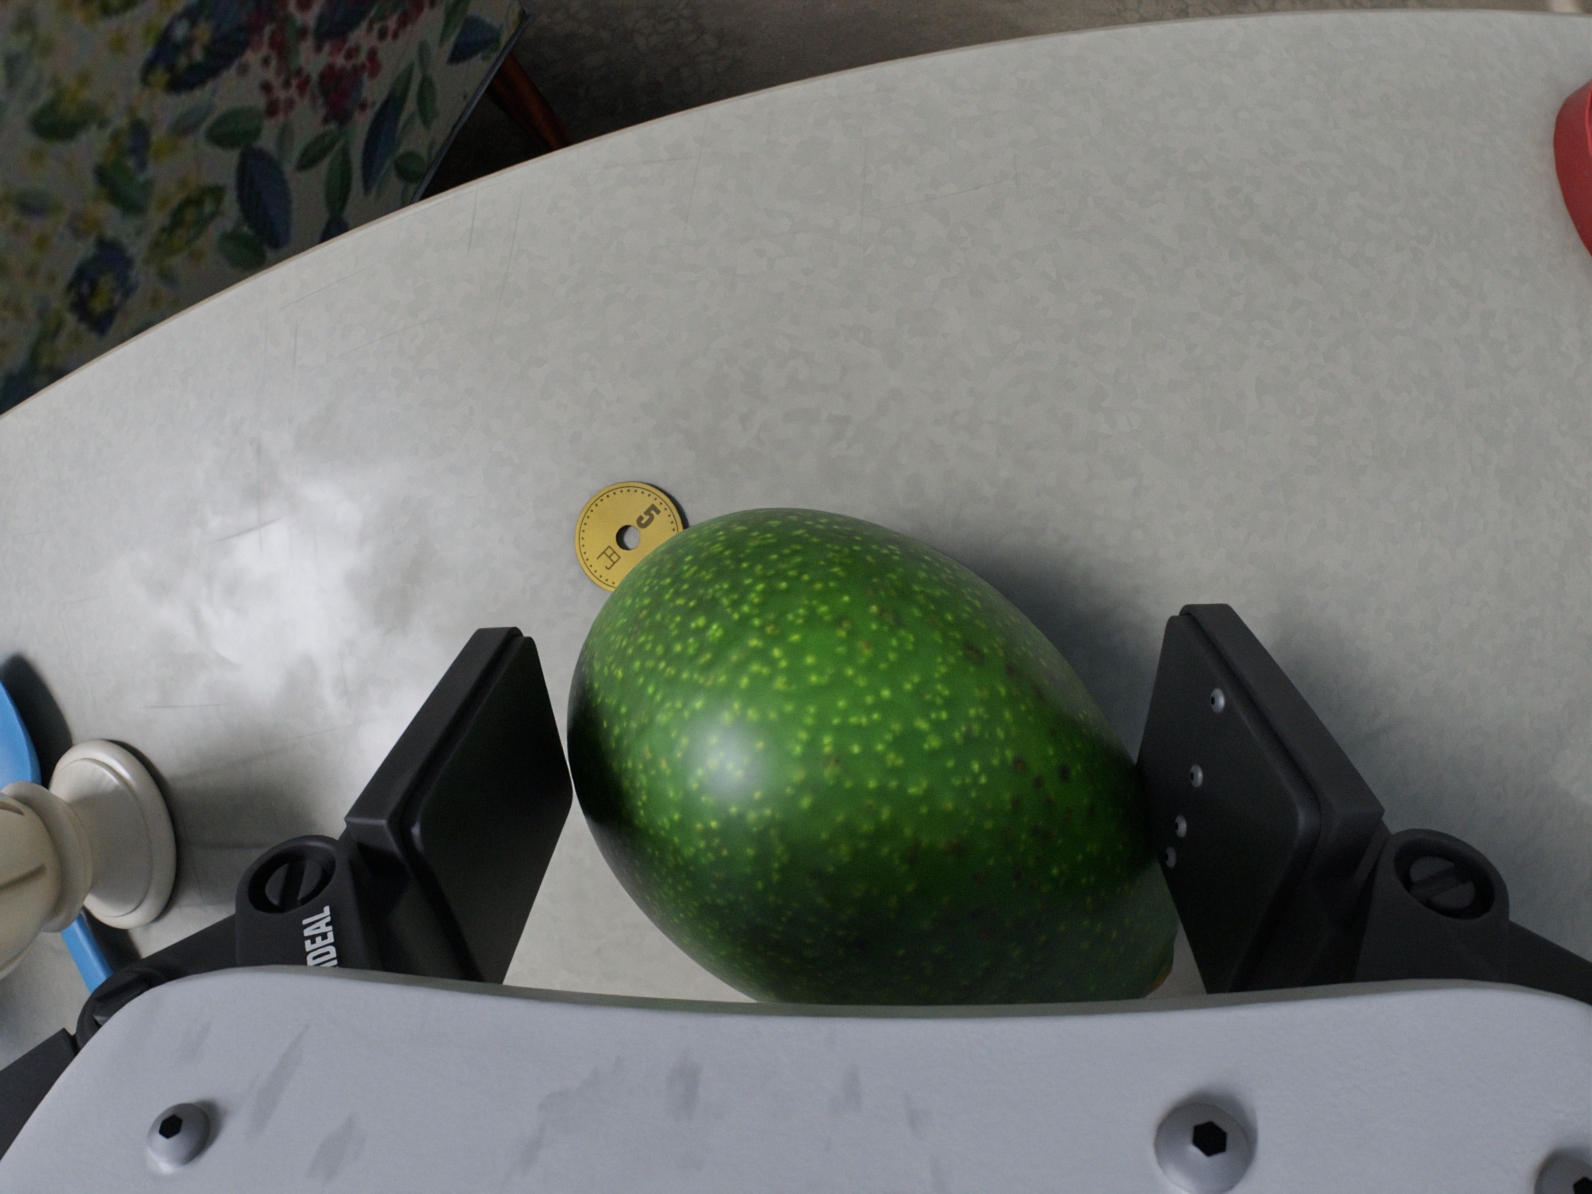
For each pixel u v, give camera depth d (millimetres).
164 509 178
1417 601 124
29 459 190
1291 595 130
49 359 488
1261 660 74
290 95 561
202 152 515
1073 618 139
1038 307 137
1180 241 131
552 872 161
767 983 92
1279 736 65
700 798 86
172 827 180
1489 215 114
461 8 677
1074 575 138
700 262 150
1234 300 129
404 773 79
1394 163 119
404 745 83
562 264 155
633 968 158
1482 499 119
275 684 173
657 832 91
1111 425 136
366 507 166
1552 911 117
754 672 85
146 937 186
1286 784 61
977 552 142
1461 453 120
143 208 495
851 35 938
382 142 707
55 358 493
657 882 94
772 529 98
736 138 147
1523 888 119
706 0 975
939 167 140
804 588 89
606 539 154
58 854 154
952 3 907
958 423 142
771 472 149
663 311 152
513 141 1040
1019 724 83
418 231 162
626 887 104
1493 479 118
